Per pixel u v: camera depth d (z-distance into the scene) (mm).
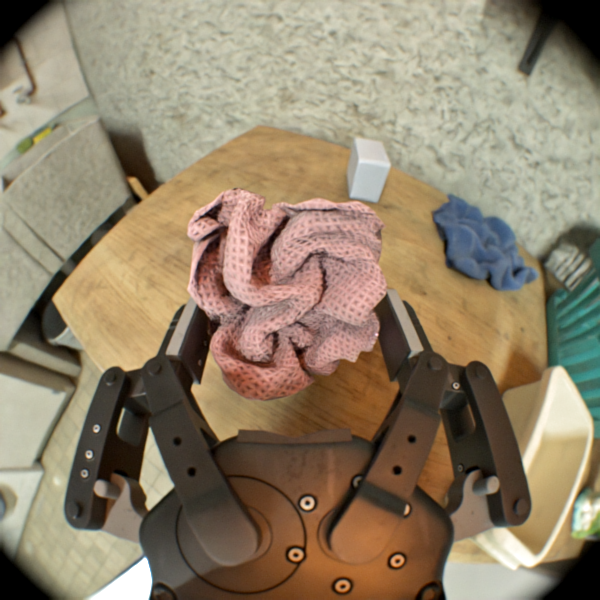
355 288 94
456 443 62
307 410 214
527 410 157
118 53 379
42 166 364
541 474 138
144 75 454
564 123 143
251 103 456
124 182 704
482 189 350
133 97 553
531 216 309
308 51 297
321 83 350
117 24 269
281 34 277
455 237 298
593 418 178
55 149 374
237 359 102
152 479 707
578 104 100
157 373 68
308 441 55
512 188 303
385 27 202
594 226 204
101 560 411
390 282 288
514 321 273
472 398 59
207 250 89
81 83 497
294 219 88
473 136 284
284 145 436
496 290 297
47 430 661
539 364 240
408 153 392
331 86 348
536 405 140
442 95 258
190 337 84
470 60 178
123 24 272
